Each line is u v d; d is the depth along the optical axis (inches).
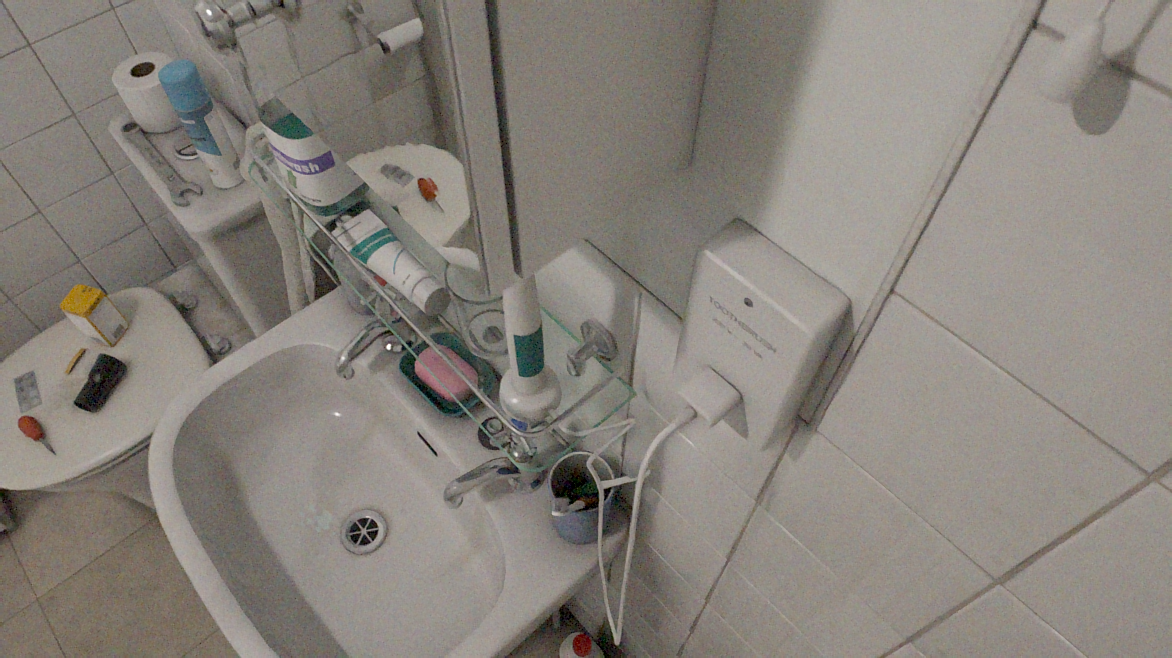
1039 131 11.13
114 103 57.36
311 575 39.42
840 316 16.32
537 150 13.53
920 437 17.18
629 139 15.38
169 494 36.28
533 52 11.89
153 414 55.32
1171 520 13.10
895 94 12.67
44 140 55.37
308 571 39.53
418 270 27.88
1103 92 10.12
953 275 13.89
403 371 39.30
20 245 58.96
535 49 11.88
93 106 56.41
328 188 29.98
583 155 14.61
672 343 23.70
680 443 27.52
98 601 64.96
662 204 19.82
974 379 14.93
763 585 29.10
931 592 20.40
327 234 28.92
